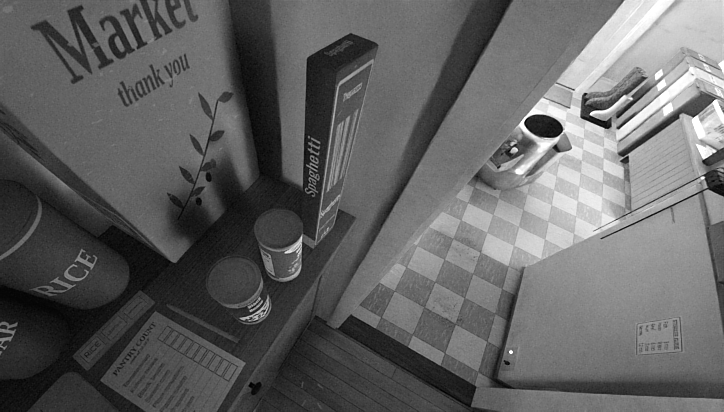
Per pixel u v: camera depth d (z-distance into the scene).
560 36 0.161
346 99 0.201
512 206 1.694
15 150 0.269
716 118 1.362
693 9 1.623
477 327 1.320
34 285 0.261
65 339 0.329
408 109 0.270
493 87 0.205
